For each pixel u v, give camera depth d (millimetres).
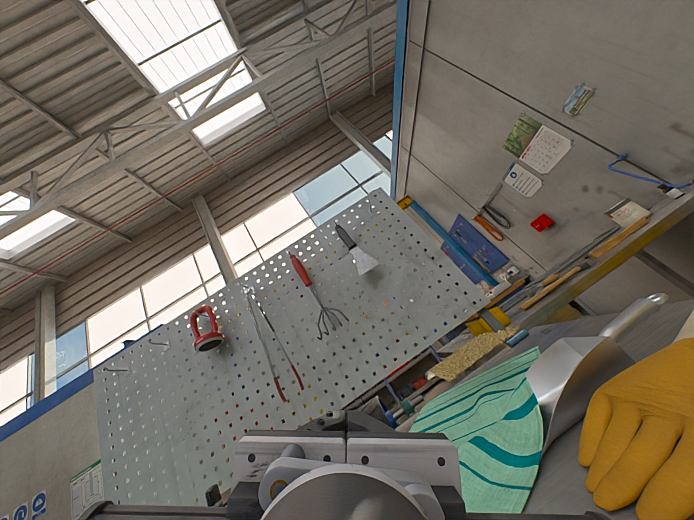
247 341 769
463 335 1353
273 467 70
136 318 7079
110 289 7642
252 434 92
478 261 3020
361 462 85
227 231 7641
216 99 6821
